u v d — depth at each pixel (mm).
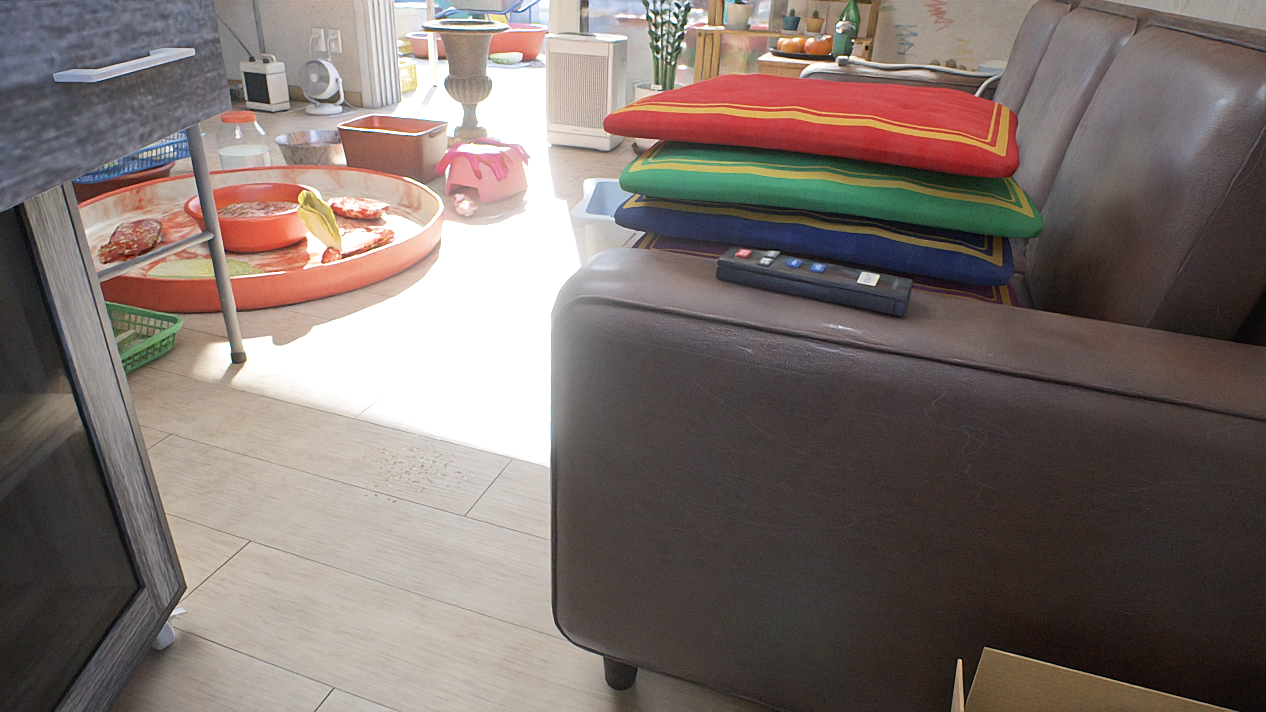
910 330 649
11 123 452
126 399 887
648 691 998
